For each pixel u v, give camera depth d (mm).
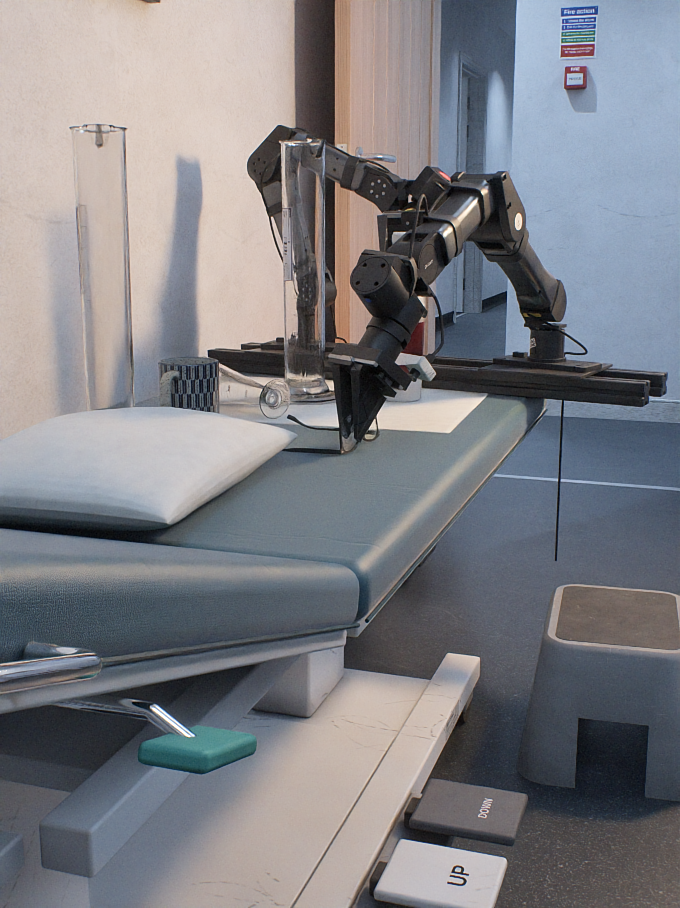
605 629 1733
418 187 2023
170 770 812
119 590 570
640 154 4460
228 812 1407
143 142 2021
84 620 537
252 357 2194
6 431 1681
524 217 1712
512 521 3140
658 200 4473
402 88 3080
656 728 1648
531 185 4621
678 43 4332
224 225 2380
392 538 1107
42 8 1695
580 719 1913
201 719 864
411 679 1837
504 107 10214
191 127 2200
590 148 4516
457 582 2622
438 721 1663
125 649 583
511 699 1991
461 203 1595
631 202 4508
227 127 2360
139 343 2058
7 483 1073
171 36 2095
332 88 2977
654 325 4577
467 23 8530
